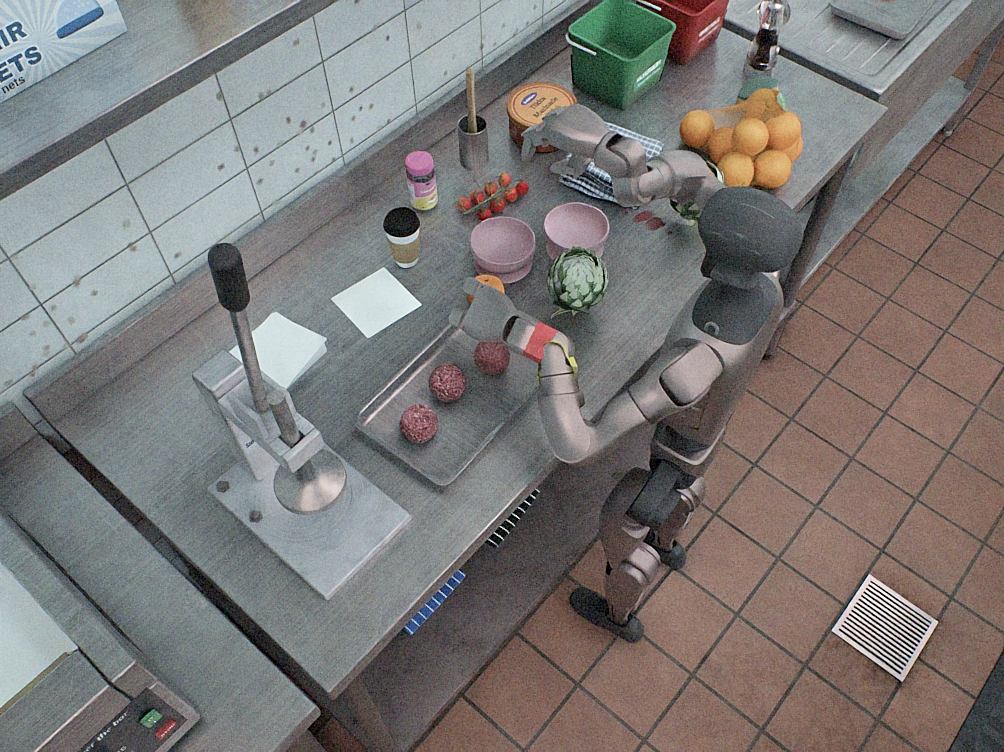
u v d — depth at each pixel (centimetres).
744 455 248.2
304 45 143.5
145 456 140.7
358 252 165.6
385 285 161.2
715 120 188.6
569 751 203.7
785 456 248.3
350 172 166.7
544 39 192.6
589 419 146.4
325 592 127.3
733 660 216.2
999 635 221.1
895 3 213.9
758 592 225.9
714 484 242.9
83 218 129.0
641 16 188.4
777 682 213.4
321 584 127.9
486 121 173.1
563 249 160.5
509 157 180.9
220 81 134.5
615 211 173.0
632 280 163.3
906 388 262.0
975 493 243.1
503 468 140.9
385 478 139.5
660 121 188.0
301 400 147.2
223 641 124.6
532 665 214.4
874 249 292.7
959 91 307.4
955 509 240.2
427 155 164.5
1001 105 335.2
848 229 269.5
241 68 136.3
